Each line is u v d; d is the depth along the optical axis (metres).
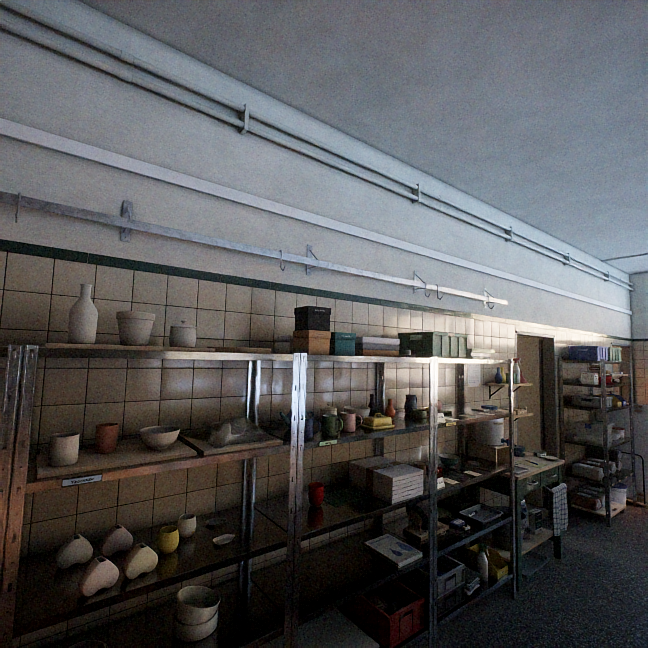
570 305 4.843
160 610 1.679
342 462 2.426
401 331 2.837
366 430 2.036
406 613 2.256
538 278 4.313
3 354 1.094
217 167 2.009
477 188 3.367
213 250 1.972
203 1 1.639
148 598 1.703
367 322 2.626
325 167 2.465
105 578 1.257
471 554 2.841
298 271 2.293
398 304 2.827
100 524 1.605
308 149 2.388
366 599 2.155
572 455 4.641
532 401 4.613
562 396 4.448
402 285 2.871
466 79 2.053
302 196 2.340
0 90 1.476
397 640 2.048
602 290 5.614
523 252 4.119
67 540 1.406
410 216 2.971
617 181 3.160
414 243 2.984
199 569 1.400
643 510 4.483
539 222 4.155
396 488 2.080
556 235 4.570
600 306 5.525
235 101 2.093
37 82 1.550
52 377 1.530
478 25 1.717
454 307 3.272
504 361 2.844
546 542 3.627
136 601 1.673
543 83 2.066
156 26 1.773
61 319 1.559
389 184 2.839
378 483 2.146
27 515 1.461
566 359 4.679
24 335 1.483
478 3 1.611
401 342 2.628
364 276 2.631
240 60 1.965
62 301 1.564
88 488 1.586
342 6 1.643
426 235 3.083
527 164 2.928
